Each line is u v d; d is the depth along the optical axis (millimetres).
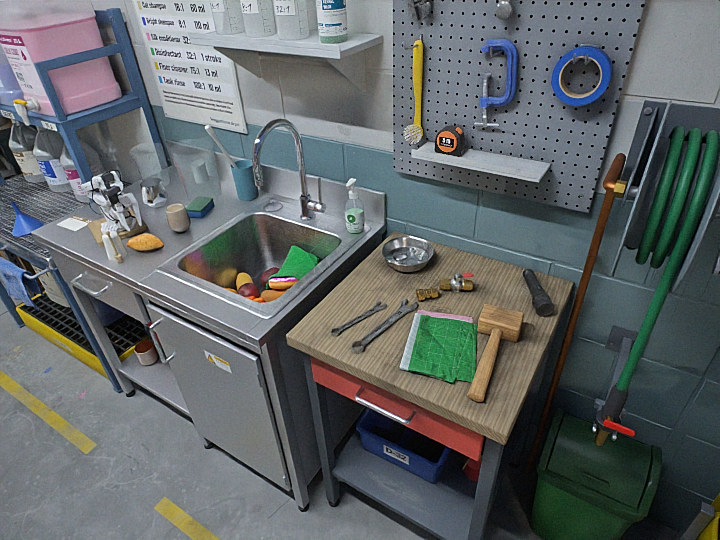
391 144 1385
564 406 1554
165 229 1586
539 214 1250
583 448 1330
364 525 1637
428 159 1202
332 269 1357
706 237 1063
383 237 1597
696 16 877
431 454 1551
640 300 1223
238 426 1543
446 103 1202
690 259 753
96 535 1654
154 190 1661
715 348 1183
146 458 1887
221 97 1653
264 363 1242
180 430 1984
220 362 1353
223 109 1679
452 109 1202
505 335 1117
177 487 1782
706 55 899
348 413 1761
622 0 904
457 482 1514
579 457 1326
